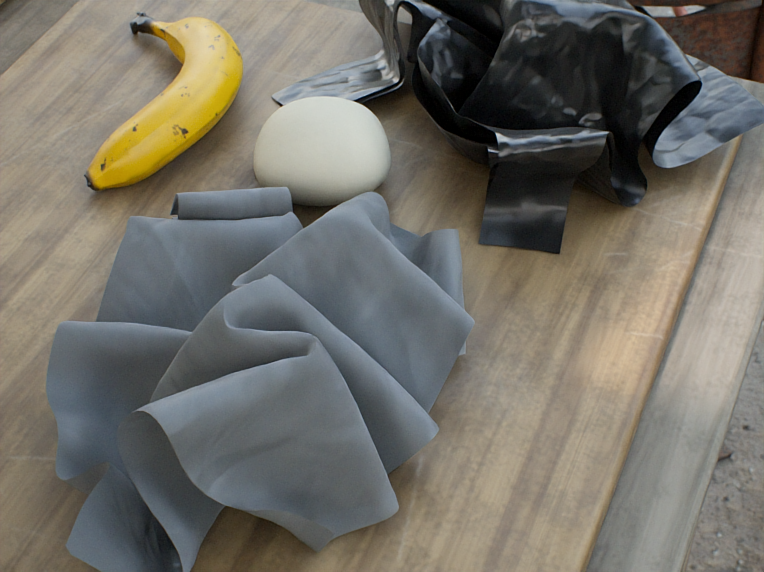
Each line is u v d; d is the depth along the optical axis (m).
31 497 0.621
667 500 0.639
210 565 0.593
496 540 0.601
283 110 0.763
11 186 0.779
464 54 0.790
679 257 0.731
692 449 0.660
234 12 0.906
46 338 0.693
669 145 0.784
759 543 1.393
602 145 0.693
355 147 0.741
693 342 0.711
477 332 0.693
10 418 0.655
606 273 0.723
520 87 0.762
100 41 0.883
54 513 0.614
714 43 1.152
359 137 0.745
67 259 0.735
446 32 0.787
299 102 0.765
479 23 0.836
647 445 0.662
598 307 0.705
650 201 0.764
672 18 1.128
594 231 0.747
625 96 0.742
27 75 0.857
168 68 0.861
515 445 0.640
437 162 0.791
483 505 0.615
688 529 0.628
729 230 0.773
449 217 0.756
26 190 0.776
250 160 0.794
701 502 0.643
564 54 0.752
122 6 0.912
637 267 0.726
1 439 0.645
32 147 0.805
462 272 0.724
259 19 0.900
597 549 0.619
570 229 0.748
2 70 0.893
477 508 0.614
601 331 0.692
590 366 0.675
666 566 0.612
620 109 0.747
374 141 0.749
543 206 0.748
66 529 0.608
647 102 0.725
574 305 0.706
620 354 0.681
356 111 0.757
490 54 0.827
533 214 0.748
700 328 0.718
